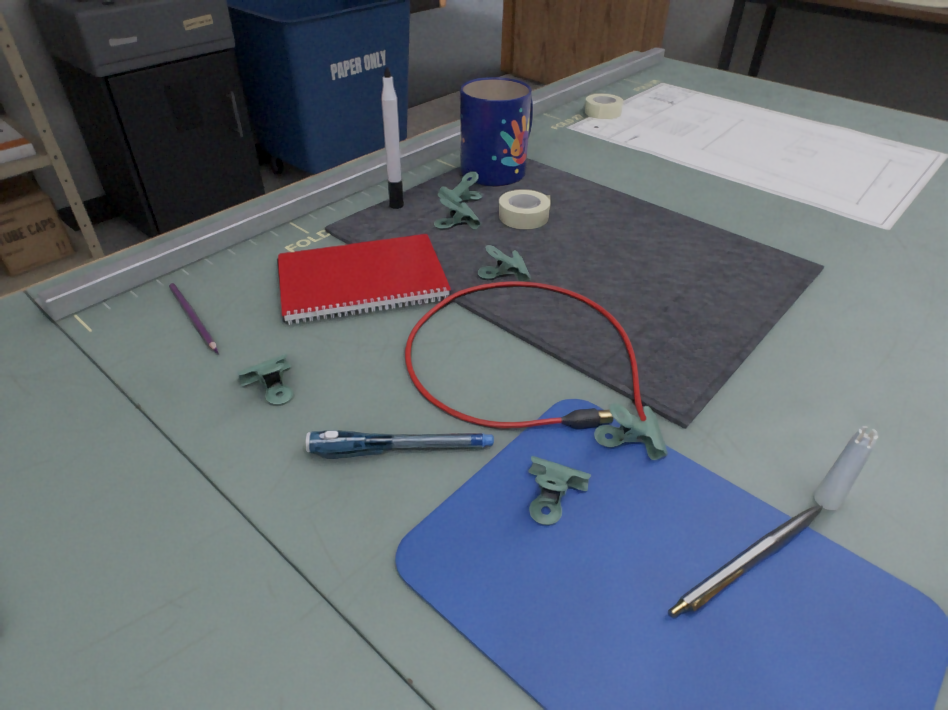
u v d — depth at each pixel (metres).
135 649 0.336
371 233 0.665
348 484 0.421
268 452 0.441
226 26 2.122
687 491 0.416
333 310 0.556
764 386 0.498
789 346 0.537
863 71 2.848
